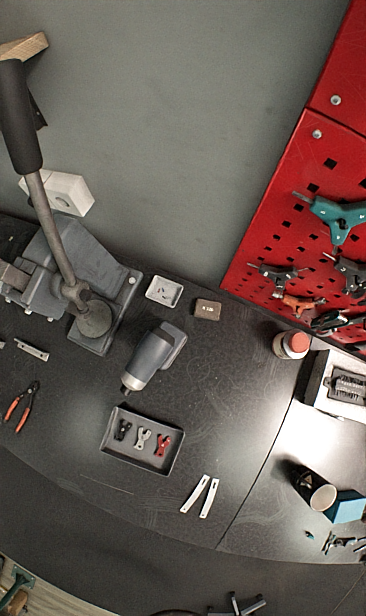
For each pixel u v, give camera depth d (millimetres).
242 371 582
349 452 523
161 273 638
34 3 73
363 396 491
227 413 561
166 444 534
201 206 346
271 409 560
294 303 446
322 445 533
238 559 1150
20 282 262
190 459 536
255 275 455
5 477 1279
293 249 317
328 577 1037
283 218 267
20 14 82
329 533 464
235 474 525
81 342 561
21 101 97
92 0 79
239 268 458
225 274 518
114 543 1191
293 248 315
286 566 1108
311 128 139
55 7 82
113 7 86
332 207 191
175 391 574
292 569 1096
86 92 187
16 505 1229
